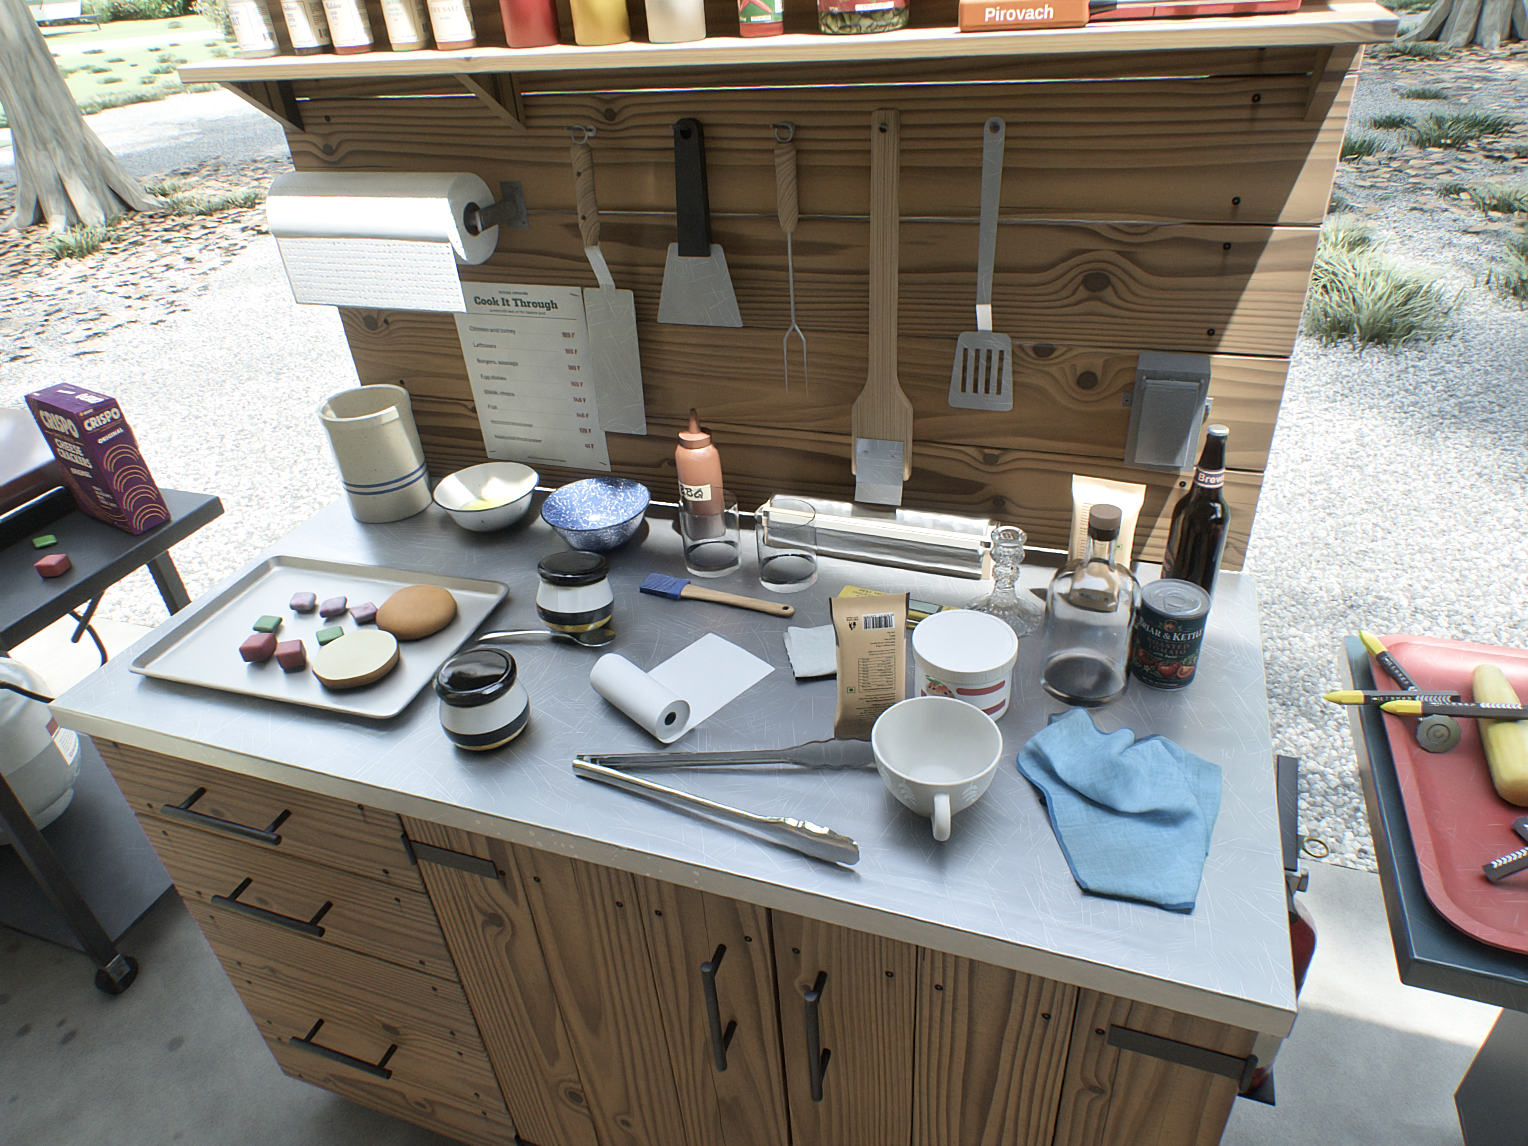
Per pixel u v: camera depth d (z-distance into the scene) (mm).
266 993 1448
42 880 1709
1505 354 3929
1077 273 1110
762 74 1112
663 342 1338
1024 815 927
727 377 1333
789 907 890
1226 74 966
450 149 1293
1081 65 1003
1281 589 2722
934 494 1320
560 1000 1158
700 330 1309
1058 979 819
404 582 1339
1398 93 8869
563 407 1451
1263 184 1004
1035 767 975
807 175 1154
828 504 1310
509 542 1418
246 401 4416
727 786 984
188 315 5589
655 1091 1198
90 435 1470
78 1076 1741
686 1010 1075
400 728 1092
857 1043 997
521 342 1415
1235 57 956
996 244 1123
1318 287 4605
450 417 1537
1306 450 3372
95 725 1154
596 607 1184
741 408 1351
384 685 1156
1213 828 900
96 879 1970
